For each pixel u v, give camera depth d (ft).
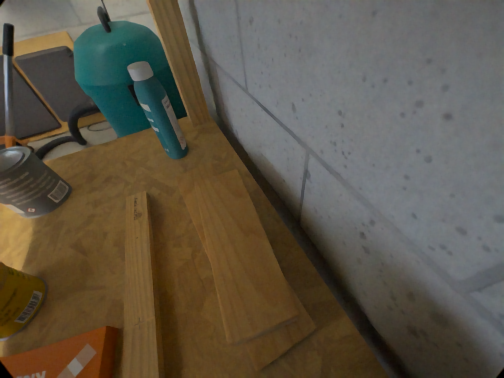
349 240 0.936
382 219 0.699
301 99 0.850
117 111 2.441
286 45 0.801
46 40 3.122
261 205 1.496
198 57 2.235
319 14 0.608
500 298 0.466
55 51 3.115
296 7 0.679
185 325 1.057
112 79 2.168
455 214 0.483
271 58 0.934
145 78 1.434
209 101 2.633
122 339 1.043
